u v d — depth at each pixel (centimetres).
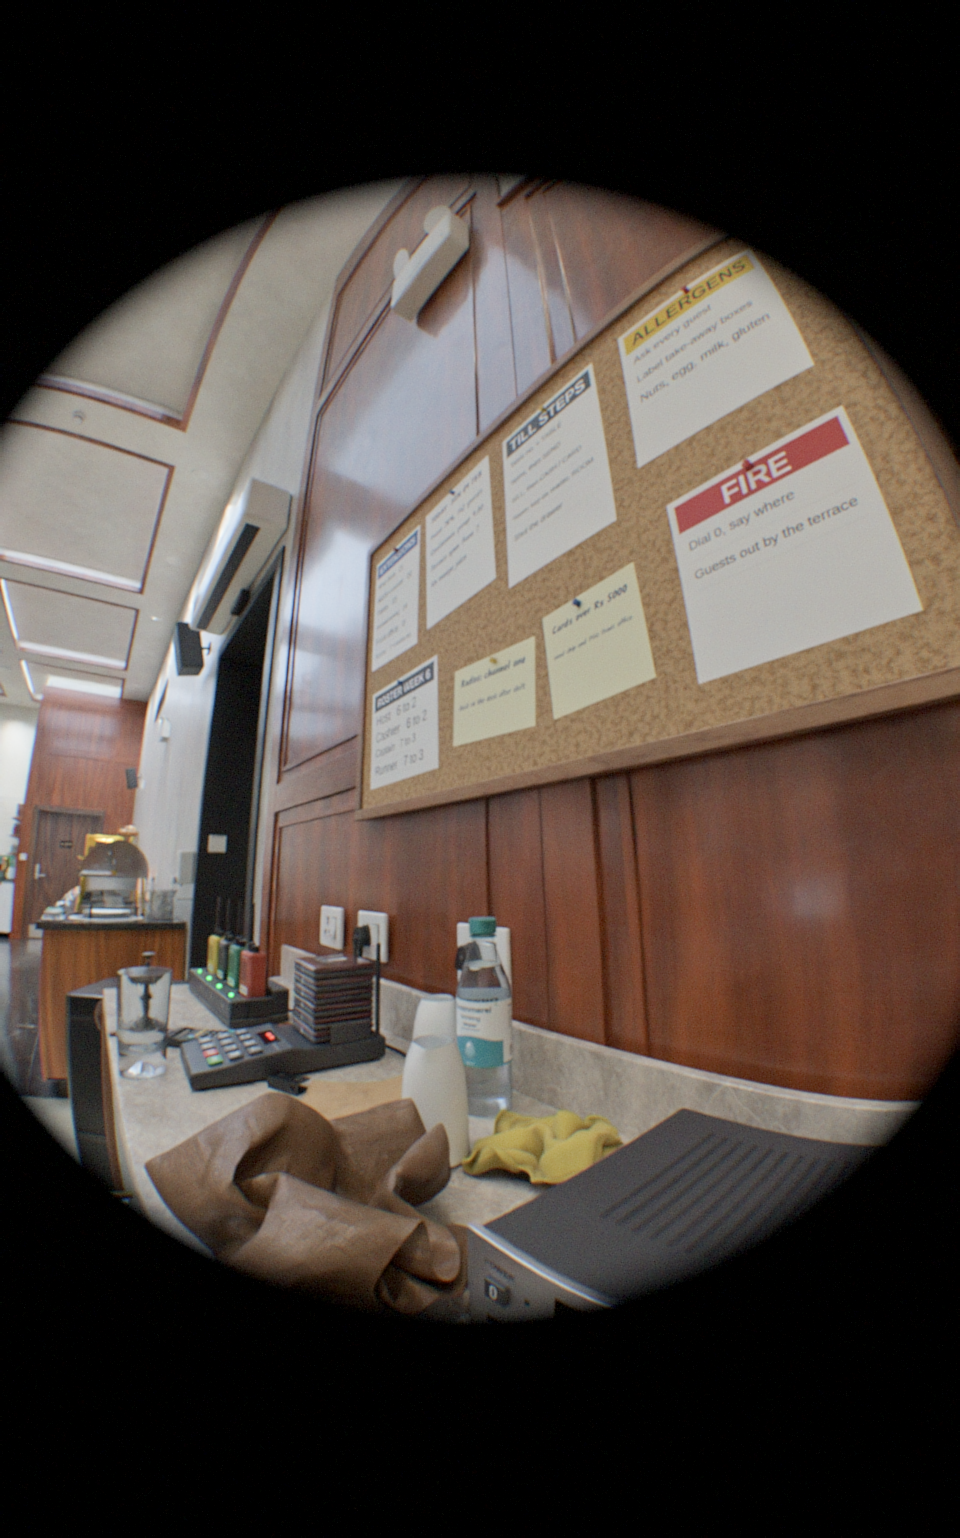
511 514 77.7
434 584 93.9
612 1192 26.0
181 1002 95.8
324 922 112.9
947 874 32.4
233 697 280.1
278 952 140.9
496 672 75.2
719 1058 43.8
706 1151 29.4
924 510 34.3
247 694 285.6
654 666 53.7
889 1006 33.8
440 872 83.2
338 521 151.4
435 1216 34.2
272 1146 29.6
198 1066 57.0
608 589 60.1
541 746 65.6
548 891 62.6
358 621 126.4
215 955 104.8
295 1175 29.4
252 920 91.5
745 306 48.2
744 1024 42.6
